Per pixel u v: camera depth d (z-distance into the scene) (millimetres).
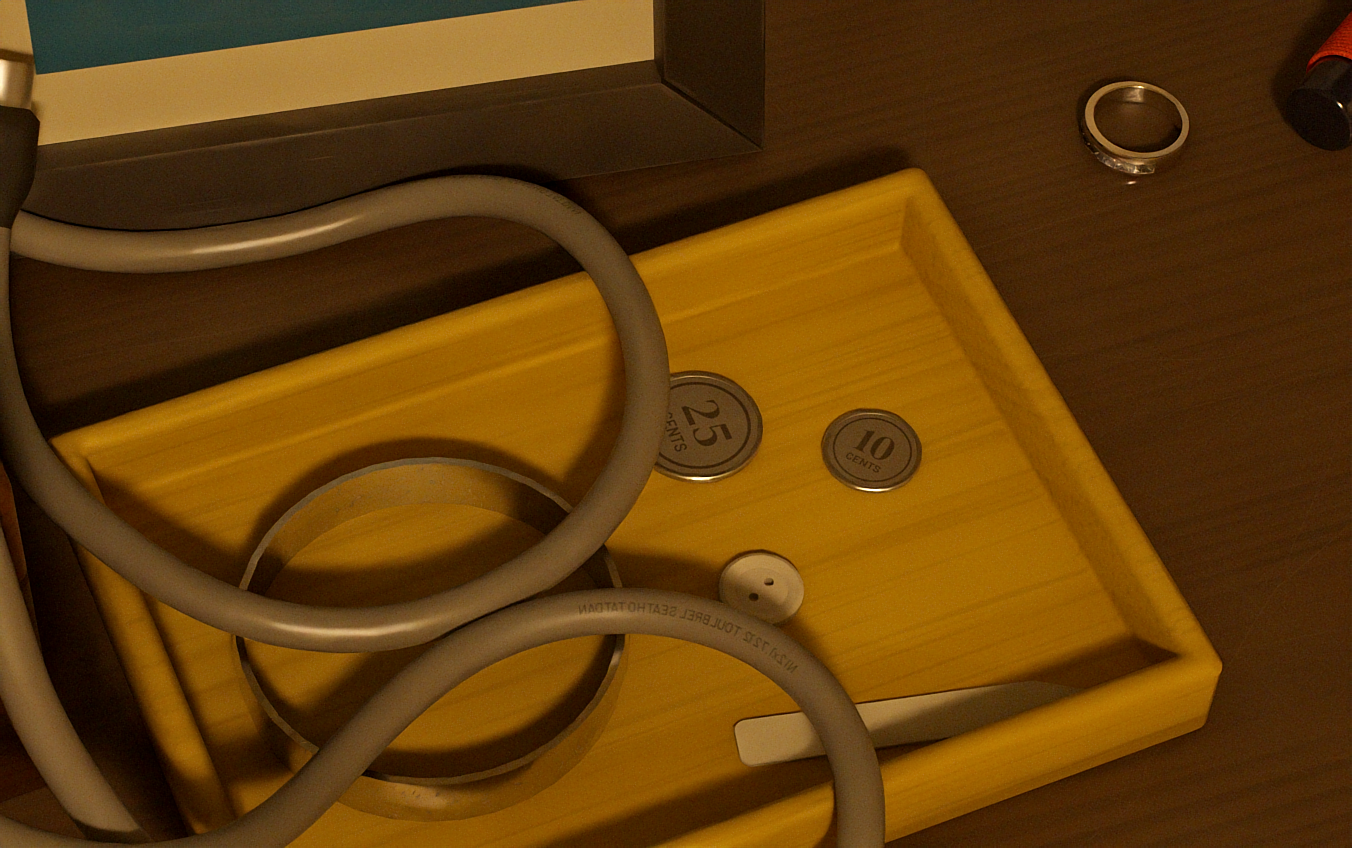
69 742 556
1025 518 656
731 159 708
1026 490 659
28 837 546
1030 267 694
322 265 689
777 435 665
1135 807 626
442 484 649
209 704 627
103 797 561
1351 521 662
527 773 611
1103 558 643
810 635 640
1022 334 661
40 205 676
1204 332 687
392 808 611
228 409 646
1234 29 732
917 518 655
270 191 685
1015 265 694
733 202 701
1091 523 643
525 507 648
